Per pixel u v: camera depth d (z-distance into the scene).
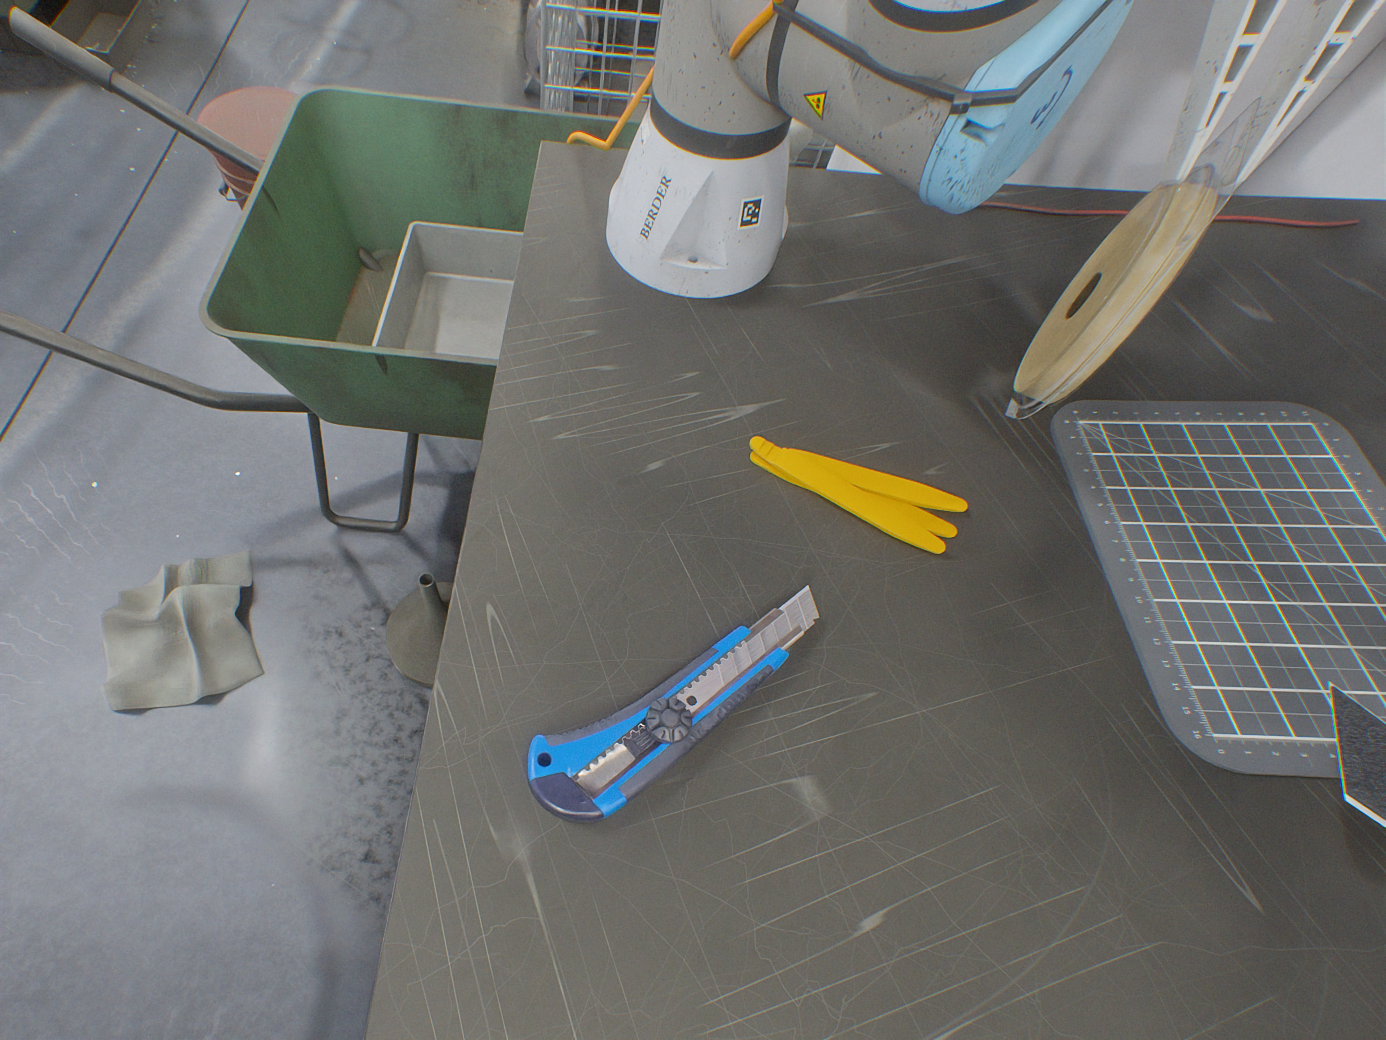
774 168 0.420
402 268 1.118
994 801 0.326
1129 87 0.610
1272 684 0.354
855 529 0.391
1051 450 0.421
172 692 1.146
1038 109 0.303
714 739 0.334
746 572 0.376
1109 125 0.635
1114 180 0.675
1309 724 0.346
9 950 0.990
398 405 0.987
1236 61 0.319
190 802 1.085
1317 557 0.389
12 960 0.985
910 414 0.430
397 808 1.092
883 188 0.528
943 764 0.333
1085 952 0.299
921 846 0.315
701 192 0.419
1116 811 0.326
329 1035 0.956
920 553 0.385
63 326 1.512
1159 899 0.310
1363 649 0.365
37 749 1.113
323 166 1.120
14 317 0.896
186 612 1.185
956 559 0.384
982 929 0.301
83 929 1.004
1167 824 0.324
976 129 0.297
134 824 1.068
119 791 1.089
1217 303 0.481
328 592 1.254
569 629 0.357
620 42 2.098
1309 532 0.396
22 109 1.827
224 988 0.977
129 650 1.188
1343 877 0.318
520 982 0.286
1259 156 0.333
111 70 1.087
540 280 0.471
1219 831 0.324
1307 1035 0.290
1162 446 0.421
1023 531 0.394
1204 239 0.510
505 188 1.156
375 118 1.100
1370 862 0.321
